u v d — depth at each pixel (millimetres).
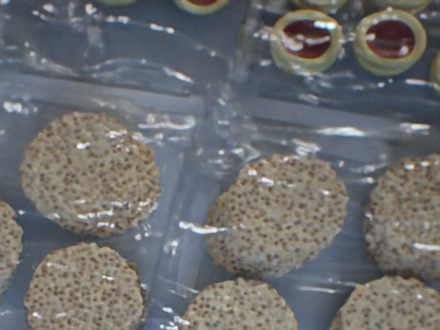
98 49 876
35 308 813
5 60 875
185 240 857
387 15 845
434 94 872
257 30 879
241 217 818
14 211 859
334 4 855
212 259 852
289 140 867
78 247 819
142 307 815
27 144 831
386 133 868
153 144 866
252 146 866
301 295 851
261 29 879
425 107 871
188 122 869
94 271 817
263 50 877
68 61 875
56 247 856
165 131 868
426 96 872
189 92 872
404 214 827
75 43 877
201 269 854
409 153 866
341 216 818
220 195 861
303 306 850
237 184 822
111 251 819
